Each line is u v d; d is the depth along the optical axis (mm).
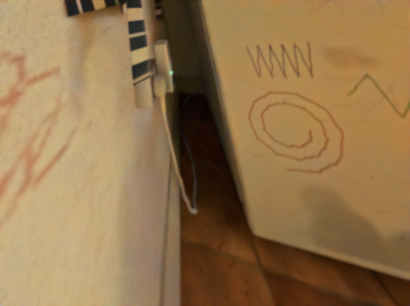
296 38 331
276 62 338
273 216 310
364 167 276
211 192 435
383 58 284
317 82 311
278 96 330
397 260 252
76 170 125
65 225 107
